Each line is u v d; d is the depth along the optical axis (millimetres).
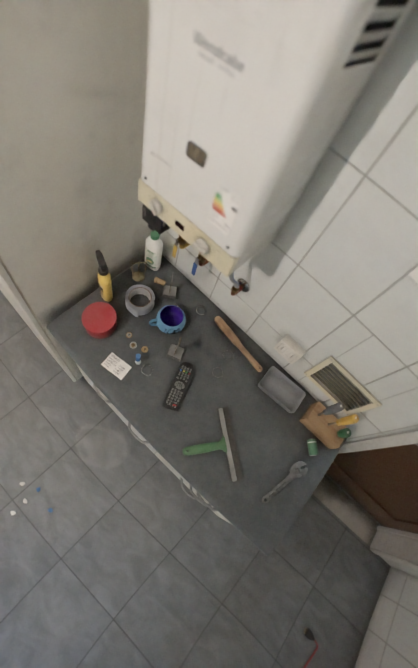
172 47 418
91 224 882
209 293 1201
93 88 562
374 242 611
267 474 980
